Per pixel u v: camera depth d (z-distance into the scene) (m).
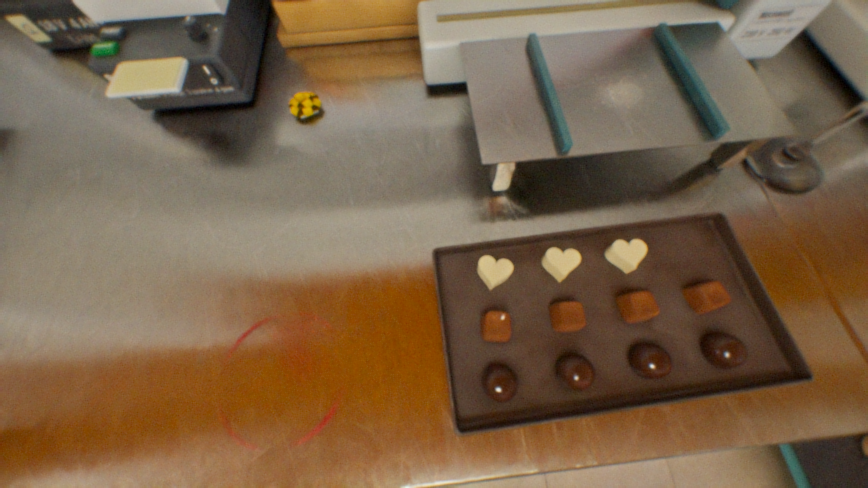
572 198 0.296
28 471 0.215
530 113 0.264
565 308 0.236
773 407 0.226
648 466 0.960
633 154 0.316
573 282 0.260
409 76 0.363
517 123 0.260
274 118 0.340
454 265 0.267
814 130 0.325
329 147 0.323
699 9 0.317
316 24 0.363
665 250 0.270
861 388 0.230
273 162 0.317
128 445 0.221
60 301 0.262
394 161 0.315
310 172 0.311
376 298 0.260
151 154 0.322
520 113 0.265
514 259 0.268
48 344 0.248
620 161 0.312
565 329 0.236
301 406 0.229
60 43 0.378
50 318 0.257
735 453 0.971
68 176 0.313
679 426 0.221
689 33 0.303
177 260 0.276
